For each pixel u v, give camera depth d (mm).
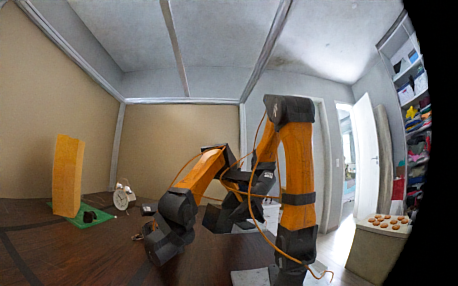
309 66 1681
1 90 231
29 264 85
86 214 403
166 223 271
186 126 1147
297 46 1417
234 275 227
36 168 429
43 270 101
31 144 411
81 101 764
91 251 258
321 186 1508
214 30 1509
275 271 196
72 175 441
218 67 2146
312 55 1454
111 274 200
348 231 872
